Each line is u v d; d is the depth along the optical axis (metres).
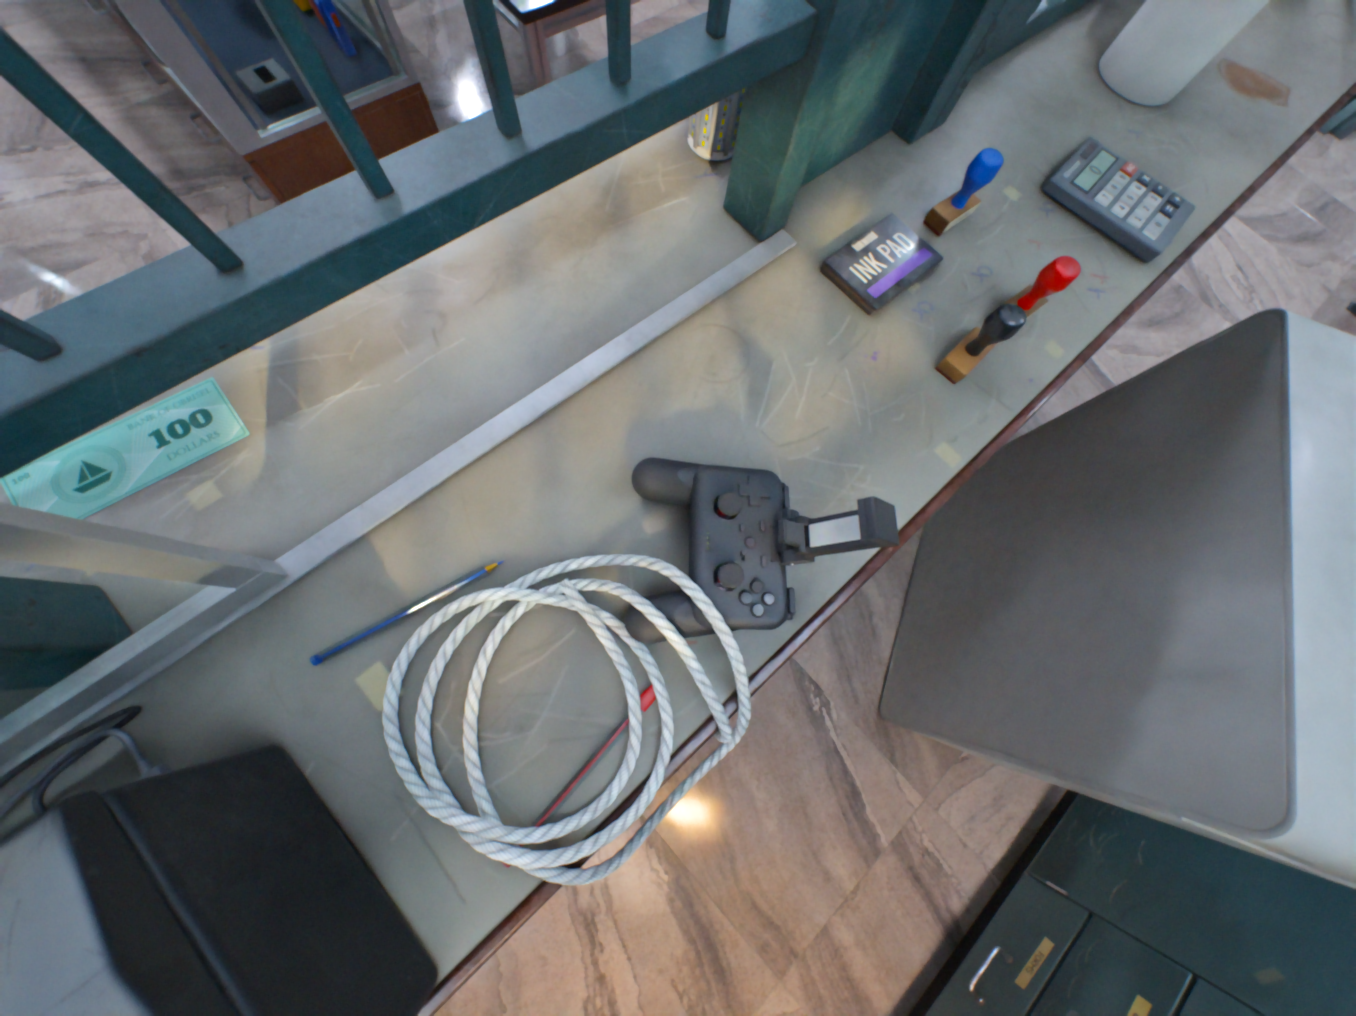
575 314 0.421
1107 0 0.650
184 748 0.301
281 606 0.330
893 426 0.422
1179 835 0.980
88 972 0.164
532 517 0.366
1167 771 0.608
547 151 0.246
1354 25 0.699
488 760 0.316
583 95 0.256
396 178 0.228
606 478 0.381
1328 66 0.661
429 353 0.396
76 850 0.181
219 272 0.204
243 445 0.359
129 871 0.189
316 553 0.337
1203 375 0.778
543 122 0.248
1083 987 0.890
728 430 0.404
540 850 0.305
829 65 0.330
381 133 1.258
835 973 1.139
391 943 0.262
